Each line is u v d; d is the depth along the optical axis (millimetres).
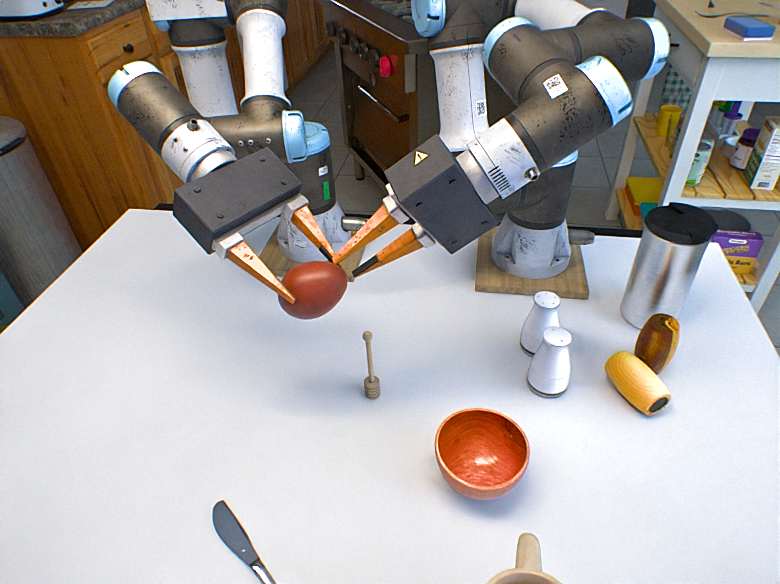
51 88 1805
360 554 541
